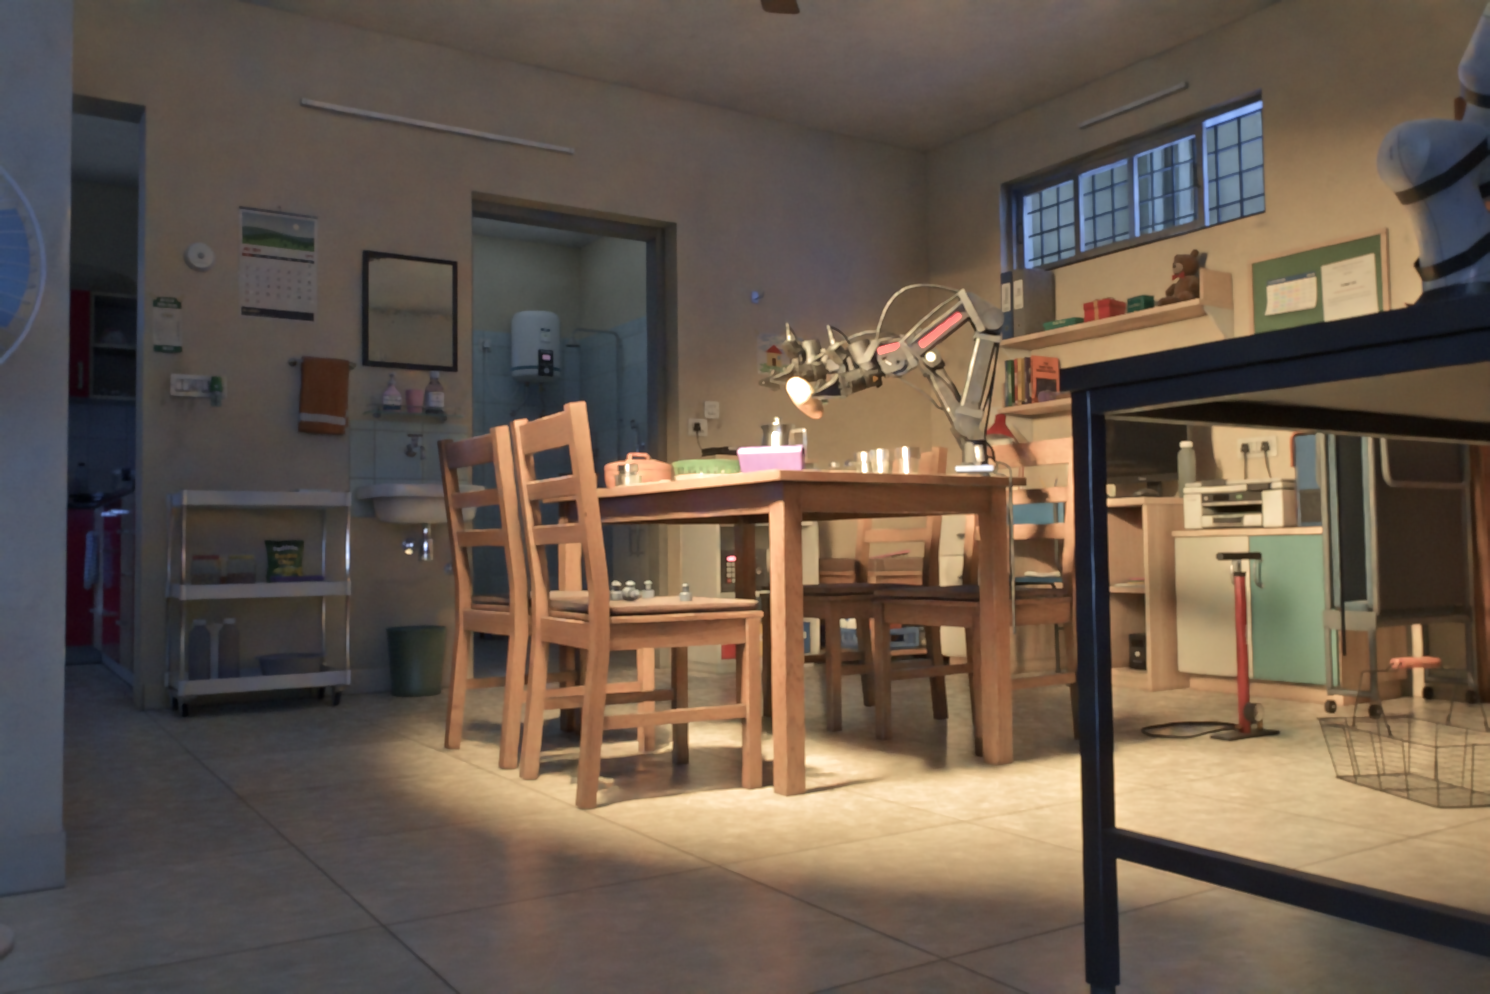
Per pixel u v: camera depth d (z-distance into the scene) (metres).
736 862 2.178
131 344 7.081
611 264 8.263
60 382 2.103
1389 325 1.173
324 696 4.797
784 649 2.761
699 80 5.611
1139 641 4.770
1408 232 4.418
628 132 5.668
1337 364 1.228
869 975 1.594
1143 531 5.003
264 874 2.137
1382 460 3.871
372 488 4.687
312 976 1.617
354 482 4.900
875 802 2.676
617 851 2.269
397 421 5.012
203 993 1.559
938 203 6.587
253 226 4.735
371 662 4.909
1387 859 2.142
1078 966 1.618
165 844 2.369
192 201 4.622
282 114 4.818
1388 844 2.248
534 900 1.956
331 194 4.908
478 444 3.281
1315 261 4.709
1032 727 3.753
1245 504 4.581
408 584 5.005
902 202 6.571
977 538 3.801
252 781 3.019
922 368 3.435
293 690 4.735
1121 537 4.928
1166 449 5.030
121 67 4.509
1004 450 3.765
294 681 4.361
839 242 6.321
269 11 4.809
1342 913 1.216
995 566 3.130
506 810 2.642
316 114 4.890
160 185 4.563
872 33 5.122
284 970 1.641
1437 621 4.052
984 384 2.925
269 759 3.341
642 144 5.706
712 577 5.473
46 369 2.092
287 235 4.803
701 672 5.568
